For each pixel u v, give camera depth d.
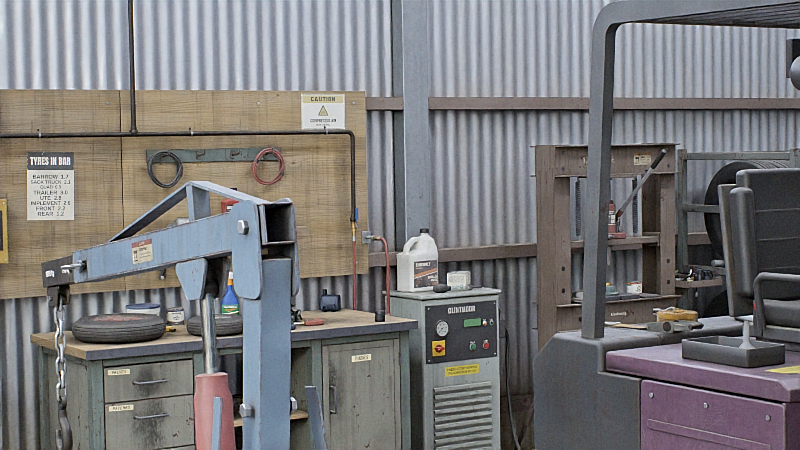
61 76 6.731
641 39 8.533
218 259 3.206
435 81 7.811
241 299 7.258
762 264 5.209
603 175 5.124
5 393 6.654
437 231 7.853
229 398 3.190
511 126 8.068
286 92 7.197
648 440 4.926
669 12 4.795
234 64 7.194
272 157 7.162
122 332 6.151
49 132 6.580
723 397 4.627
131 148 6.786
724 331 5.435
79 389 6.235
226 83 7.161
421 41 7.618
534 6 8.119
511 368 8.140
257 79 7.244
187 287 3.220
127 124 6.772
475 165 7.957
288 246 2.967
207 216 3.216
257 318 2.937
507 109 7.927
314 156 7.291
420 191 7.648
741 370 4.637
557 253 7.533
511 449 8.164
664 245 7.913
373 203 7.640
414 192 7.629
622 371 5.036
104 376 6.068
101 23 6.821
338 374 6.655
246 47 7.222
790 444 4.438
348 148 7.392
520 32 8.082
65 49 6.745
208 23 7.104
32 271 6.562
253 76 7.240
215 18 7.122
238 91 7.061
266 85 7.284
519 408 8.040
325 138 7.320
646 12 4.885
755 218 5.177
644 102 8.430
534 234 8.183
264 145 7.144
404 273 7.424
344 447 6.686
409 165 7.607
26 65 6.639
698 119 8.800
